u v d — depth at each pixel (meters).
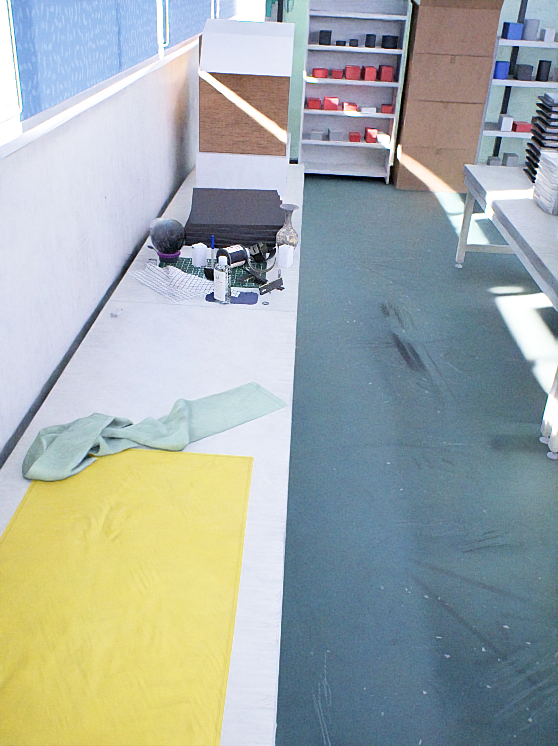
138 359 2.303
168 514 1.654
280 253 3.072
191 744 1.165
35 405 2.135
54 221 2.198
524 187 4.522
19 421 2.015
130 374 2.216
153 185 3.641
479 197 4.605
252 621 1.393
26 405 2.061
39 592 1.431
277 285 2.860
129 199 3.147
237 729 1.193
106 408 2.039
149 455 1.851
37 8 1.804
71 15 2.062
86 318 2.606
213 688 1.258
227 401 2.098
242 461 1.847
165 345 2.397
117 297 2.726
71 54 2.084
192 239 3.266
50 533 1.581
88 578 1.470
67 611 1.393
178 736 1.176
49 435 1.861
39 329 2.128
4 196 1.814
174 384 2.175
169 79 3.883
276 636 1.364
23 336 2.004
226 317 2.614
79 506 1.664
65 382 2.155
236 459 1.853
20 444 1.868
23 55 1.734
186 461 1.836
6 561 1.501
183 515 1.653
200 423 1.990
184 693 1.247
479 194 4.619
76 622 1.370
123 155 2.992
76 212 2.410
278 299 2.781
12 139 1.781
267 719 1.212
